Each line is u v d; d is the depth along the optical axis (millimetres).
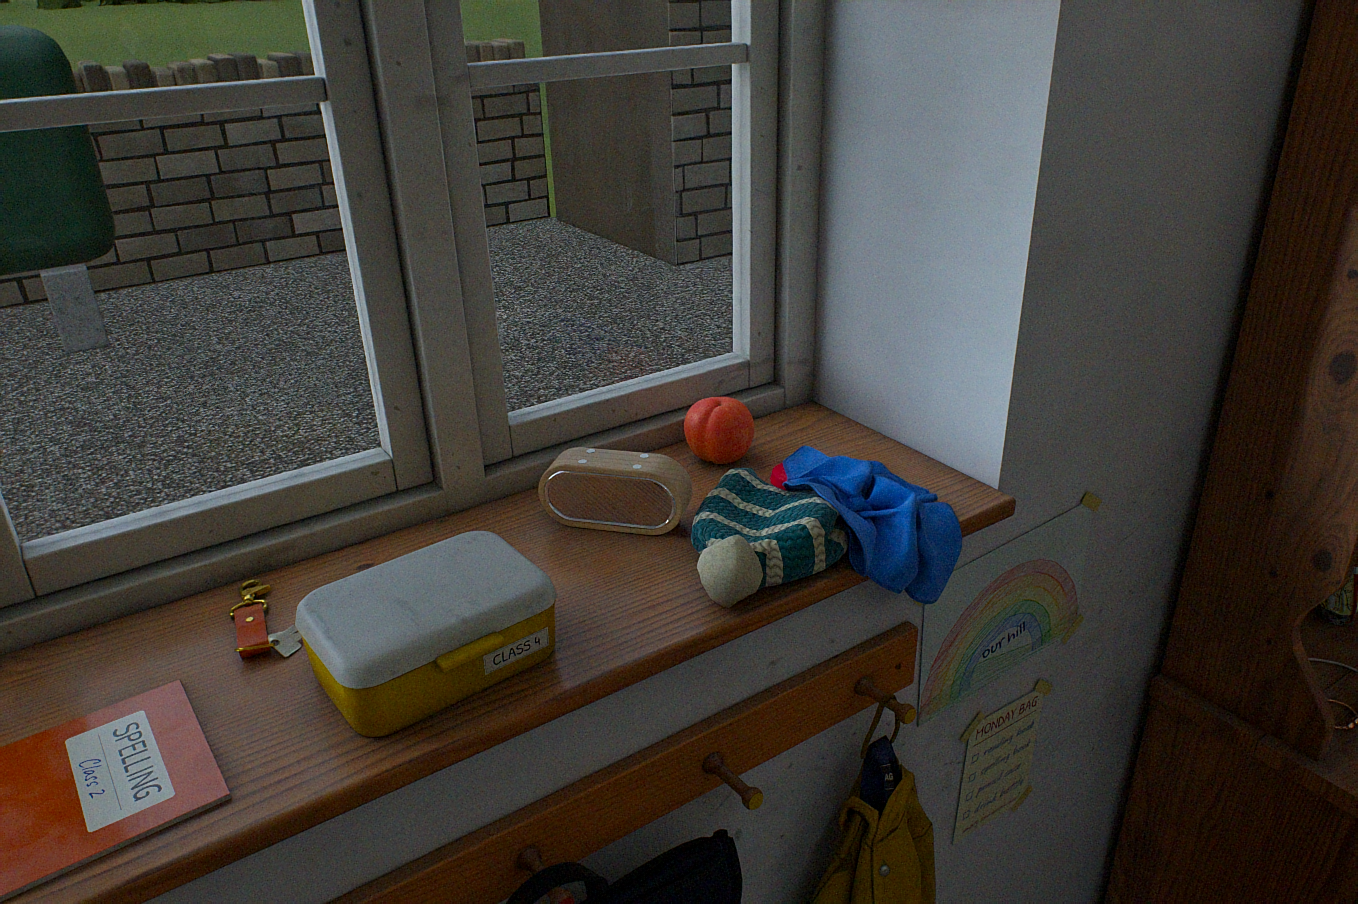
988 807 1385
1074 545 1259
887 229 1160
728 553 899
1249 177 1187
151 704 818
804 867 1179
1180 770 1503
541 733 864
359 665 747
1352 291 1137
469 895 858
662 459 1041
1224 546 1355
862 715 1133
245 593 956
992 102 991
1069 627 1330
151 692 832
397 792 798
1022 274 1016
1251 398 1269
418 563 868
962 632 1184
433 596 822
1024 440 1118
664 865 921
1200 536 1381
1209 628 1408
